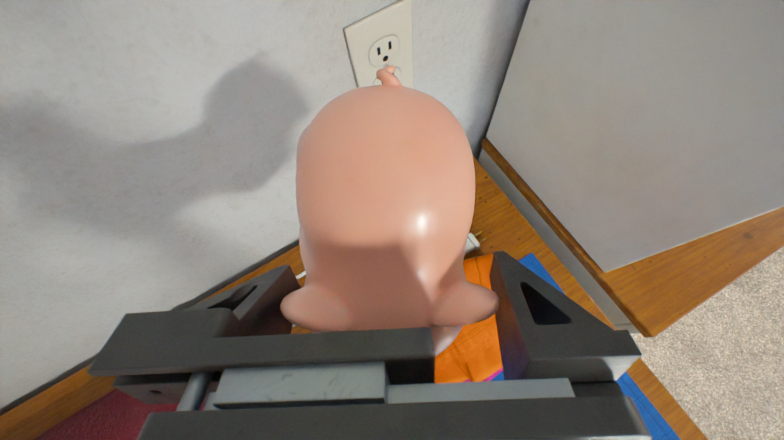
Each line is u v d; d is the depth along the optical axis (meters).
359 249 0.117
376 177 0.111
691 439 0.404
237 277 0.558
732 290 1.190
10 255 0.290
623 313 0.492
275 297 0.118
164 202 0.333
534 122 0.446
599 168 0.386
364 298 0.120
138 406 0.413
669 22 0.249
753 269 1.209
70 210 0.284
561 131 0.409
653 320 0.455
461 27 0.351
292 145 0.363
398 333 0.078
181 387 0.087
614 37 0.291
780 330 1.133
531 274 0.117
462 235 0.129
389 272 0.120
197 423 0.067
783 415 1.048
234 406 0.074
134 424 0.410
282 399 0.072
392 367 0.078
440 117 0.121
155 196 0.321
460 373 0.438
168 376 0.086
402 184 0.112
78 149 0.245
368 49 0.304
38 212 0.270
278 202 0.439
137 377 0.087
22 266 0.306
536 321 0.120
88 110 0.227
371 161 0.111
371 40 0.298
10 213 0.258
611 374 0.102
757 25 0.208
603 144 0.363
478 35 0.376
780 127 0.224
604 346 0.095
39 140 0.227
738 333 1.140
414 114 0.116
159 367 0.078
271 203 0.433
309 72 0.297
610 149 0.358
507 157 0.553
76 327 0.431
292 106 0.318
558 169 0.452
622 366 0.098
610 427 0.060
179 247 0.407
